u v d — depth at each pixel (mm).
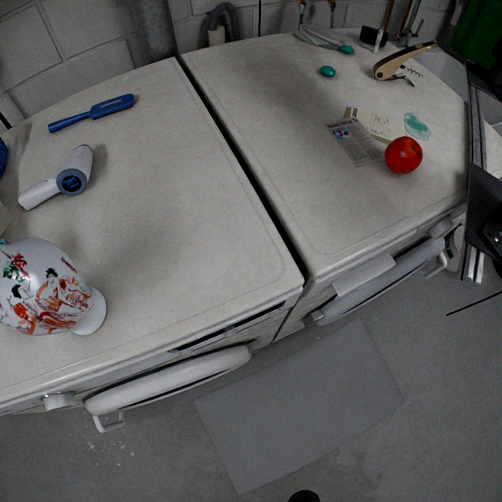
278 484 948
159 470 971
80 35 553
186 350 398
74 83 665
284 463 985
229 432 1052
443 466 912
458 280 344
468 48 851
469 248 347
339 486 928
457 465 902
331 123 495
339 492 915
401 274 594
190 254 379
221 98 533
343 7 780
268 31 795
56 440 992
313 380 1148
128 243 388
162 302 349
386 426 1039
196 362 529
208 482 953
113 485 919
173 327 335
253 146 466
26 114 653
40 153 489
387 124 498
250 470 974
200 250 381
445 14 891
